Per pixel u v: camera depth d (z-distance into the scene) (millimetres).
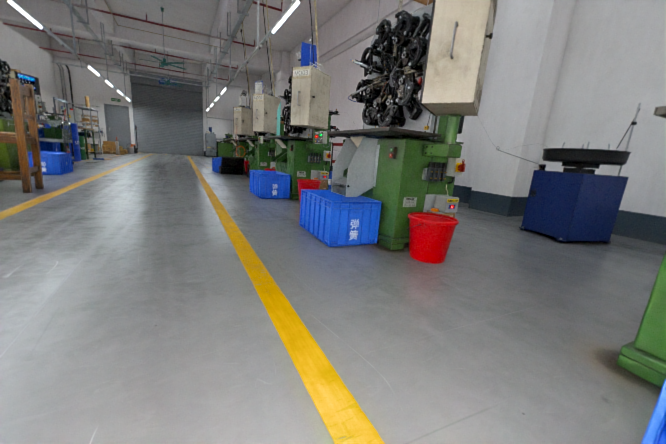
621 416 790
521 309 1345
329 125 3957
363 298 1335
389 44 2273
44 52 11840
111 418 675
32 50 10864
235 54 11329
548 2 3347
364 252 1977
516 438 702
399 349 996
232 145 15953
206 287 1326
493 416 759
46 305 1097
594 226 2679
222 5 7713
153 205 2921
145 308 1125
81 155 7508
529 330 1175
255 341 981
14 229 1907
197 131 15606
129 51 12628
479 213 3938
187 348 923
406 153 1951
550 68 3541
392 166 2048
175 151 15366
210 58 11207
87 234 1917
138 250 1707
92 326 996
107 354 873
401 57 2148
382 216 2170
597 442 708
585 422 762
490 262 1968
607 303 1477
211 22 9720
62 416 672
